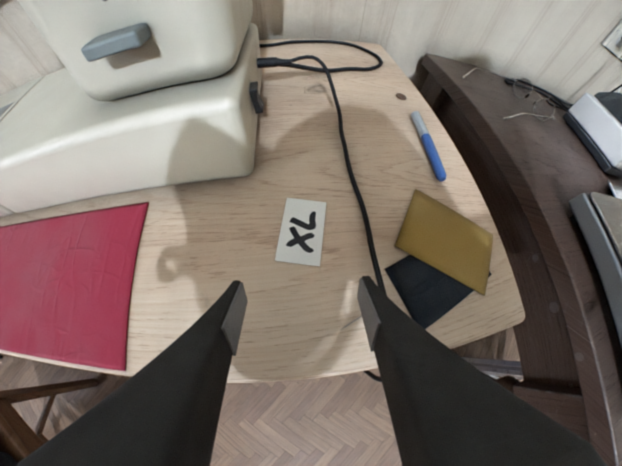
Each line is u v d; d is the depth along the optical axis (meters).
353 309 0.134
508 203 0.264
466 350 0.778
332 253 0.149
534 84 0.377
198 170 0.144
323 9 0.277
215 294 0.132
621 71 0.274
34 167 0.098
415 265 0.147
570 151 0.254
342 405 0.687
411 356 0.053
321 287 0.139
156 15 0.064
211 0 0.067
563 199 0.196
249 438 0.615
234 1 0.081
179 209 0.156
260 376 0.114
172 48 0.080
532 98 0.328
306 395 0.699
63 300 0.116
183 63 0.089
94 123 0.095
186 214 0.155
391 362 0.057
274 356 0.119
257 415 0.655
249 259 0.144
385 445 0.620
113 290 0.125
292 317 0.130
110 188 0.140
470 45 0.321
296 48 0.291
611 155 0.224
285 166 0.178
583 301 0.139
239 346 0.120
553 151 0.242
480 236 0.159
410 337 0.060
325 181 0.174
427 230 0.158
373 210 0.165
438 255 0.150
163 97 0.103
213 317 0.070
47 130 0.095
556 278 0.168
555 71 0.331
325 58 0.277
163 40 0.075
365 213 0.156
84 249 0.135
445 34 0.308
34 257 0.126
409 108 0.231
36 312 0.108
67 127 0.095
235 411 0.655
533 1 0.213
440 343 0.056
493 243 0.160
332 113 0.213
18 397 0.309
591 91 0.353
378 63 0.283
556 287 0.167
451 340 0.126
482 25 0.278
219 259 0.142
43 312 0.109
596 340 0.122
